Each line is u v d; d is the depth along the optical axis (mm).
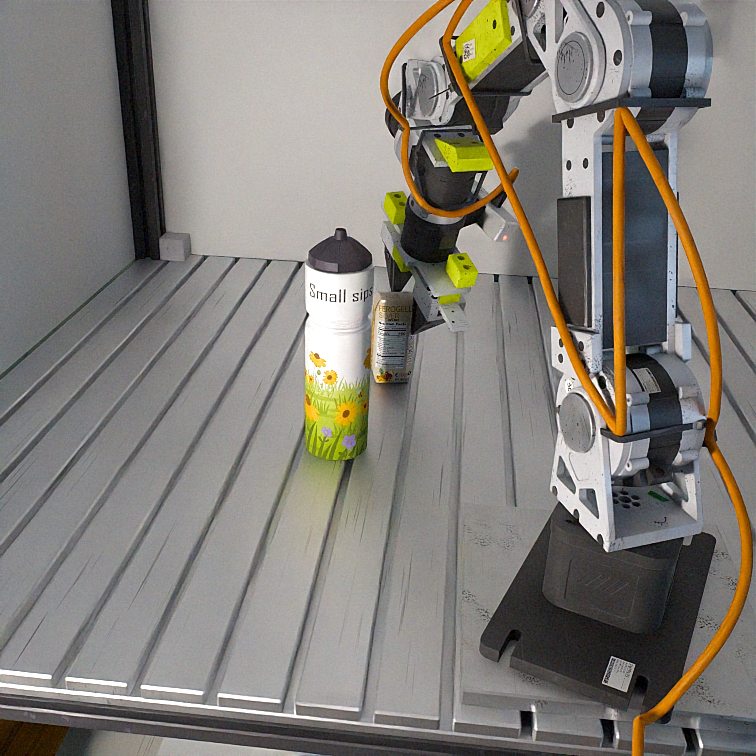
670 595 624
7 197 949
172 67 1249
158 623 618
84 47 1111
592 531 572
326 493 772
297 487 779
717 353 506
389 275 968
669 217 559
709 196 1250
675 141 550
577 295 560
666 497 603
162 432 860
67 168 1089
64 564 670
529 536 699
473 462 828
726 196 1247
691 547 677
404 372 967
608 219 545
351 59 1219
